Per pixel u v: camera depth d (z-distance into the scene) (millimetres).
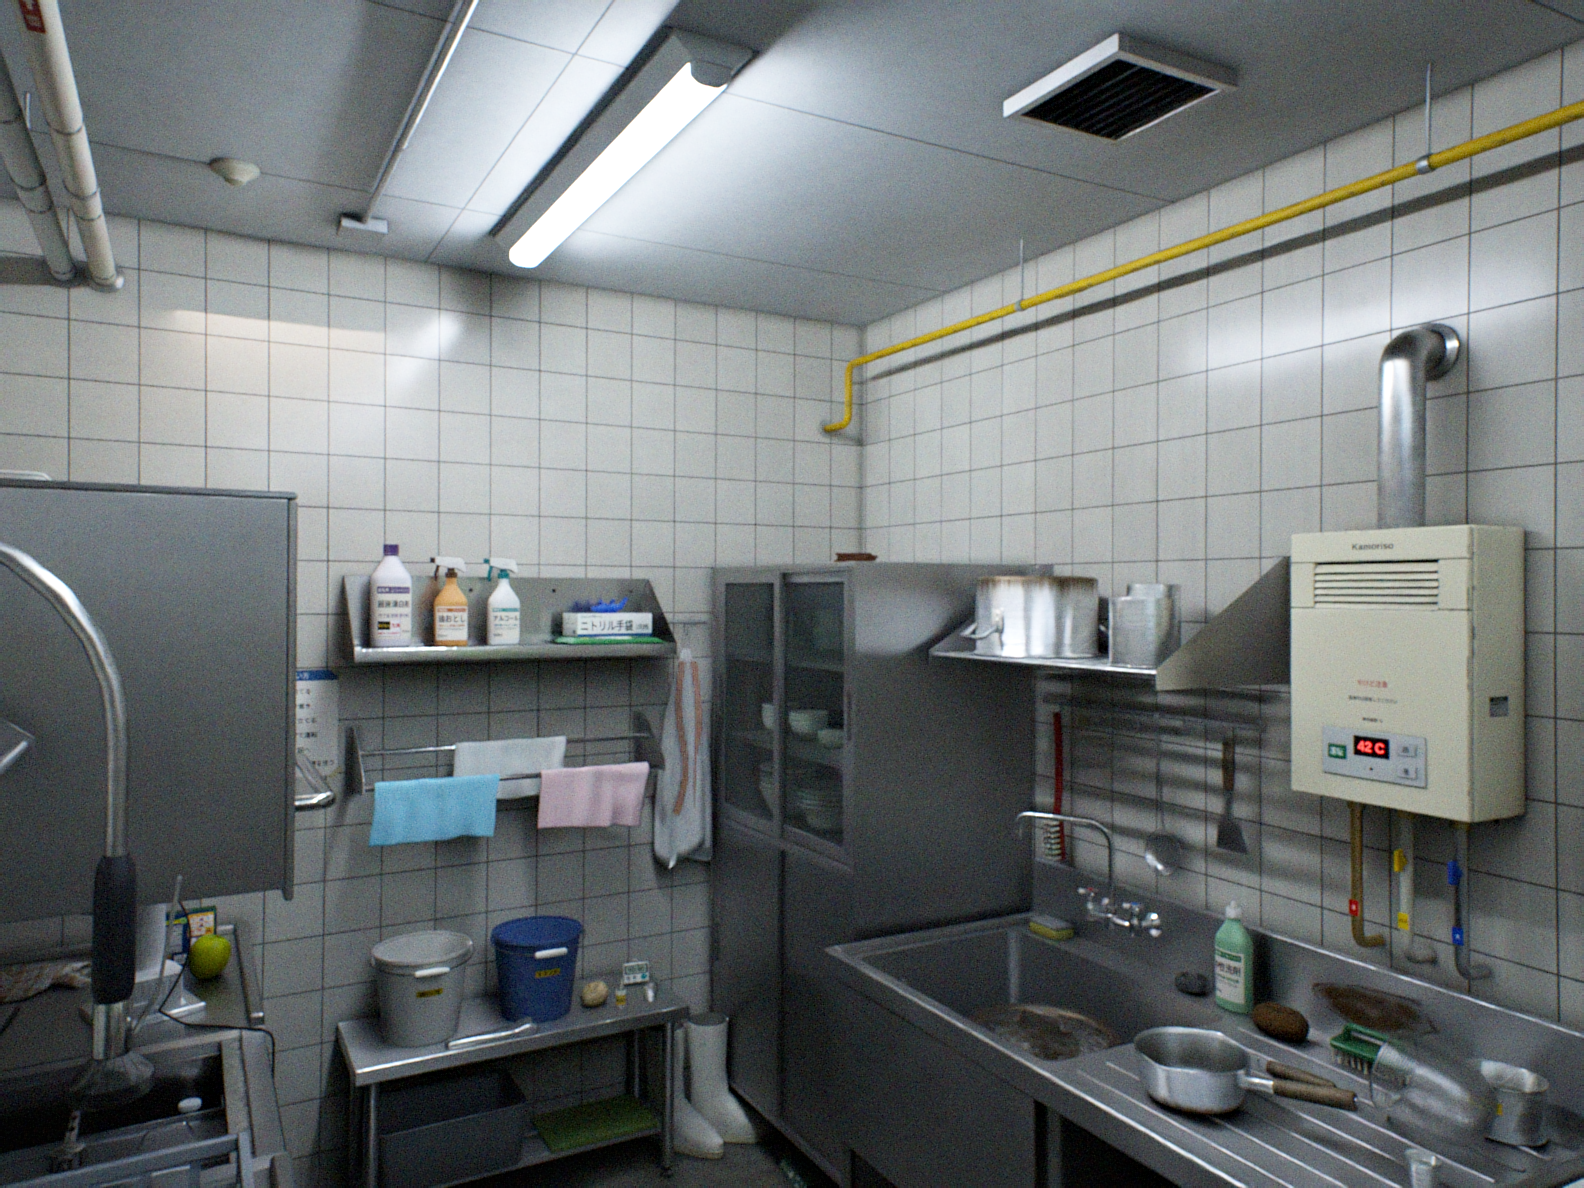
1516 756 1993
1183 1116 1947
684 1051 3633
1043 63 2014
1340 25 1891
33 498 1626
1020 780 3140
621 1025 3148
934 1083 2369
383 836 2980
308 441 3089
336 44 1966
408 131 2277
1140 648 2339
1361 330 2293
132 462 2890
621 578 3530
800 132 2311
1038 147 2386
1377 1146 1857
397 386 3203
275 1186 1677
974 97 2149
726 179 2572
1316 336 2382
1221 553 2591
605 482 3506
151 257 2913
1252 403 2520
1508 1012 2012
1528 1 1826
